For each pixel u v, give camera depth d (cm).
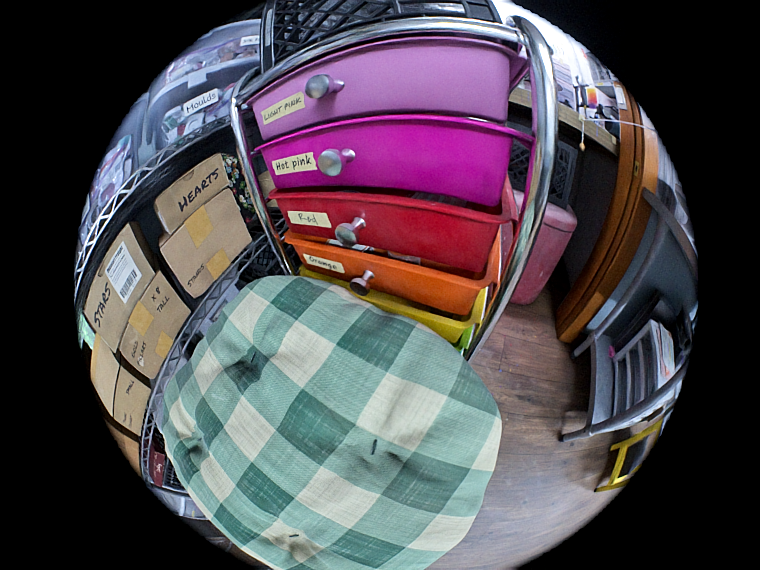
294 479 7.8
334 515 6.0
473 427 10.1
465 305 23.6
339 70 8.7
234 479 6.2
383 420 11.9
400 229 19.9
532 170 9.1
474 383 12.1
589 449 28.3
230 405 11.3
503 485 37.3
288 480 7.6
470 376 12.4
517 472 39.7
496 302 18.4
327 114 13.1
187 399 10.4
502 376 72.0
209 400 11.0
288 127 15.0
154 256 22.0
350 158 15.7
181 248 20.5
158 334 16.6
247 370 14.9
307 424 10.8
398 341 14.6
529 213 11.1
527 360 74.1
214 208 24.9
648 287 25.5
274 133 15.9
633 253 27.3
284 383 12.7
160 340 17.0
